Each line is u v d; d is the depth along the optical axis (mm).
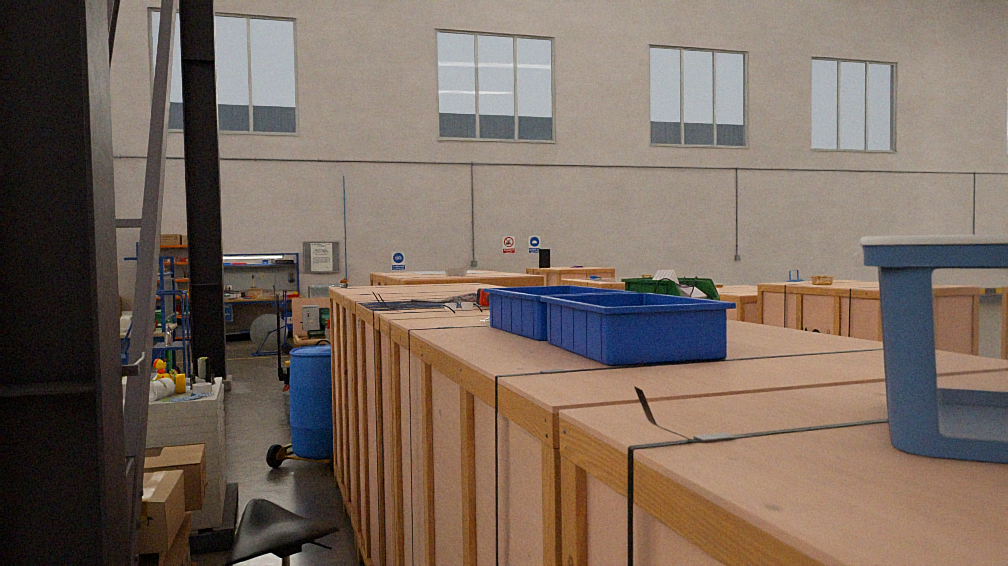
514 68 16465
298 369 5837
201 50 9182
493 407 1585
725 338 1726
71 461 2348
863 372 1537
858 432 1055
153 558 3235
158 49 4232
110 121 2479
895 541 670
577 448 1163
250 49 14803
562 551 1241
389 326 2871
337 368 4974
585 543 1191
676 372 1574
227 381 9215
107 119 2431
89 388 2216
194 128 9193
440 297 4100
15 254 2280
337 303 4927
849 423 1101
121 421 2506
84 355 2348
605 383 1461
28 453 2312
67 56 2300
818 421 1123
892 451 957
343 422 4909
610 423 1132
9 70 2256
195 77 9174
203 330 9318
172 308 9501
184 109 9051
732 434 1055
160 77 4096
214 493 4322
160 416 4217
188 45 9136
